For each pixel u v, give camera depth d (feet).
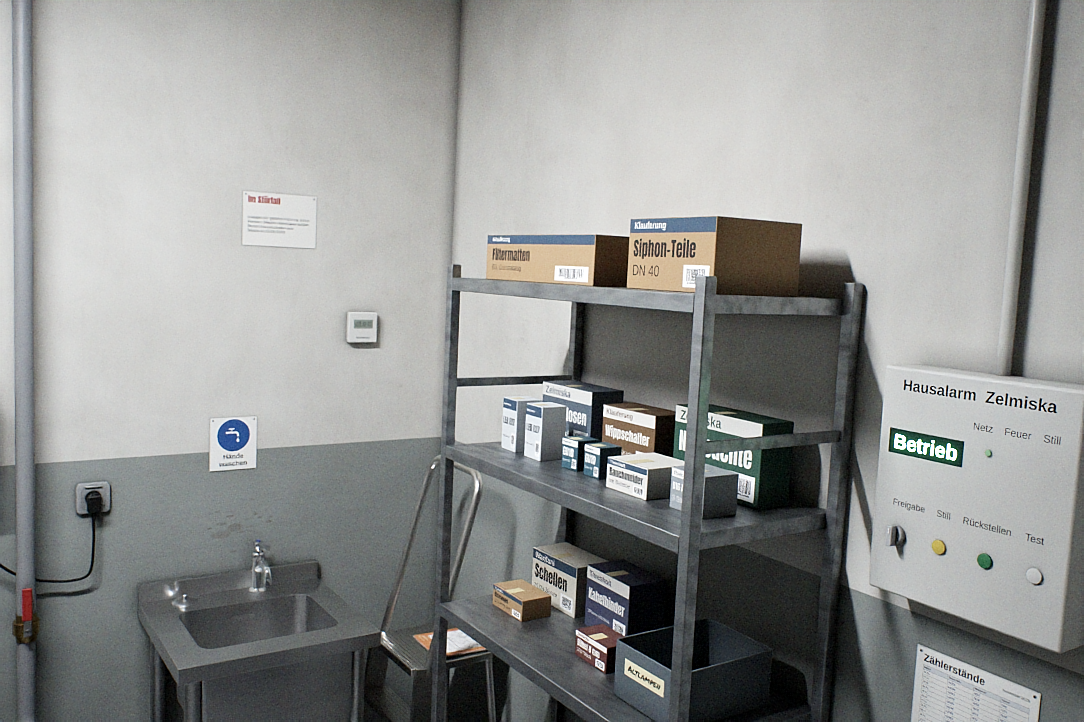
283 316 8.785
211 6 8.146
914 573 4.879
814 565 5.800
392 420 9.517
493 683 8.606
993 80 4.793
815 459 5.782
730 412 5.933
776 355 6.034
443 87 9.438
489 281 6.580
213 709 7.270
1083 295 4.437
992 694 4.835
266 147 8.534
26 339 7.404
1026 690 4.685
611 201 7.448
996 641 4.821
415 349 9.575
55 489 7.872
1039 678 4.637
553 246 6.263
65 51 7.572
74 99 7.643
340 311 9.089
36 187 7.561
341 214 8.991
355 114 8.963
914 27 5.167
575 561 7.215
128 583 8.274
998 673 4.814
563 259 6.172
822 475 5.739
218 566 8.698
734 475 5.425
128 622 8.309
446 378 7.139
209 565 8.651
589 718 5.659
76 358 7.854
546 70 8.190
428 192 9.469
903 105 5.232
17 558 7.563
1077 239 4.456
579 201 7.809
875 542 5.077
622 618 6.582
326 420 9.128
